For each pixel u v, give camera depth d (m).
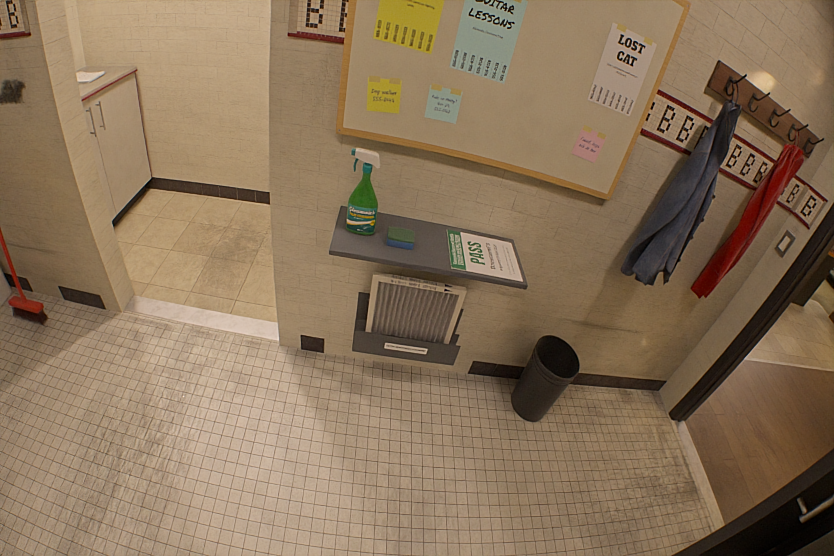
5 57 0.872
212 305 1.931
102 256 1.508
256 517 1.279
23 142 1.095
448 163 1.286
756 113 1.062
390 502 1.451
